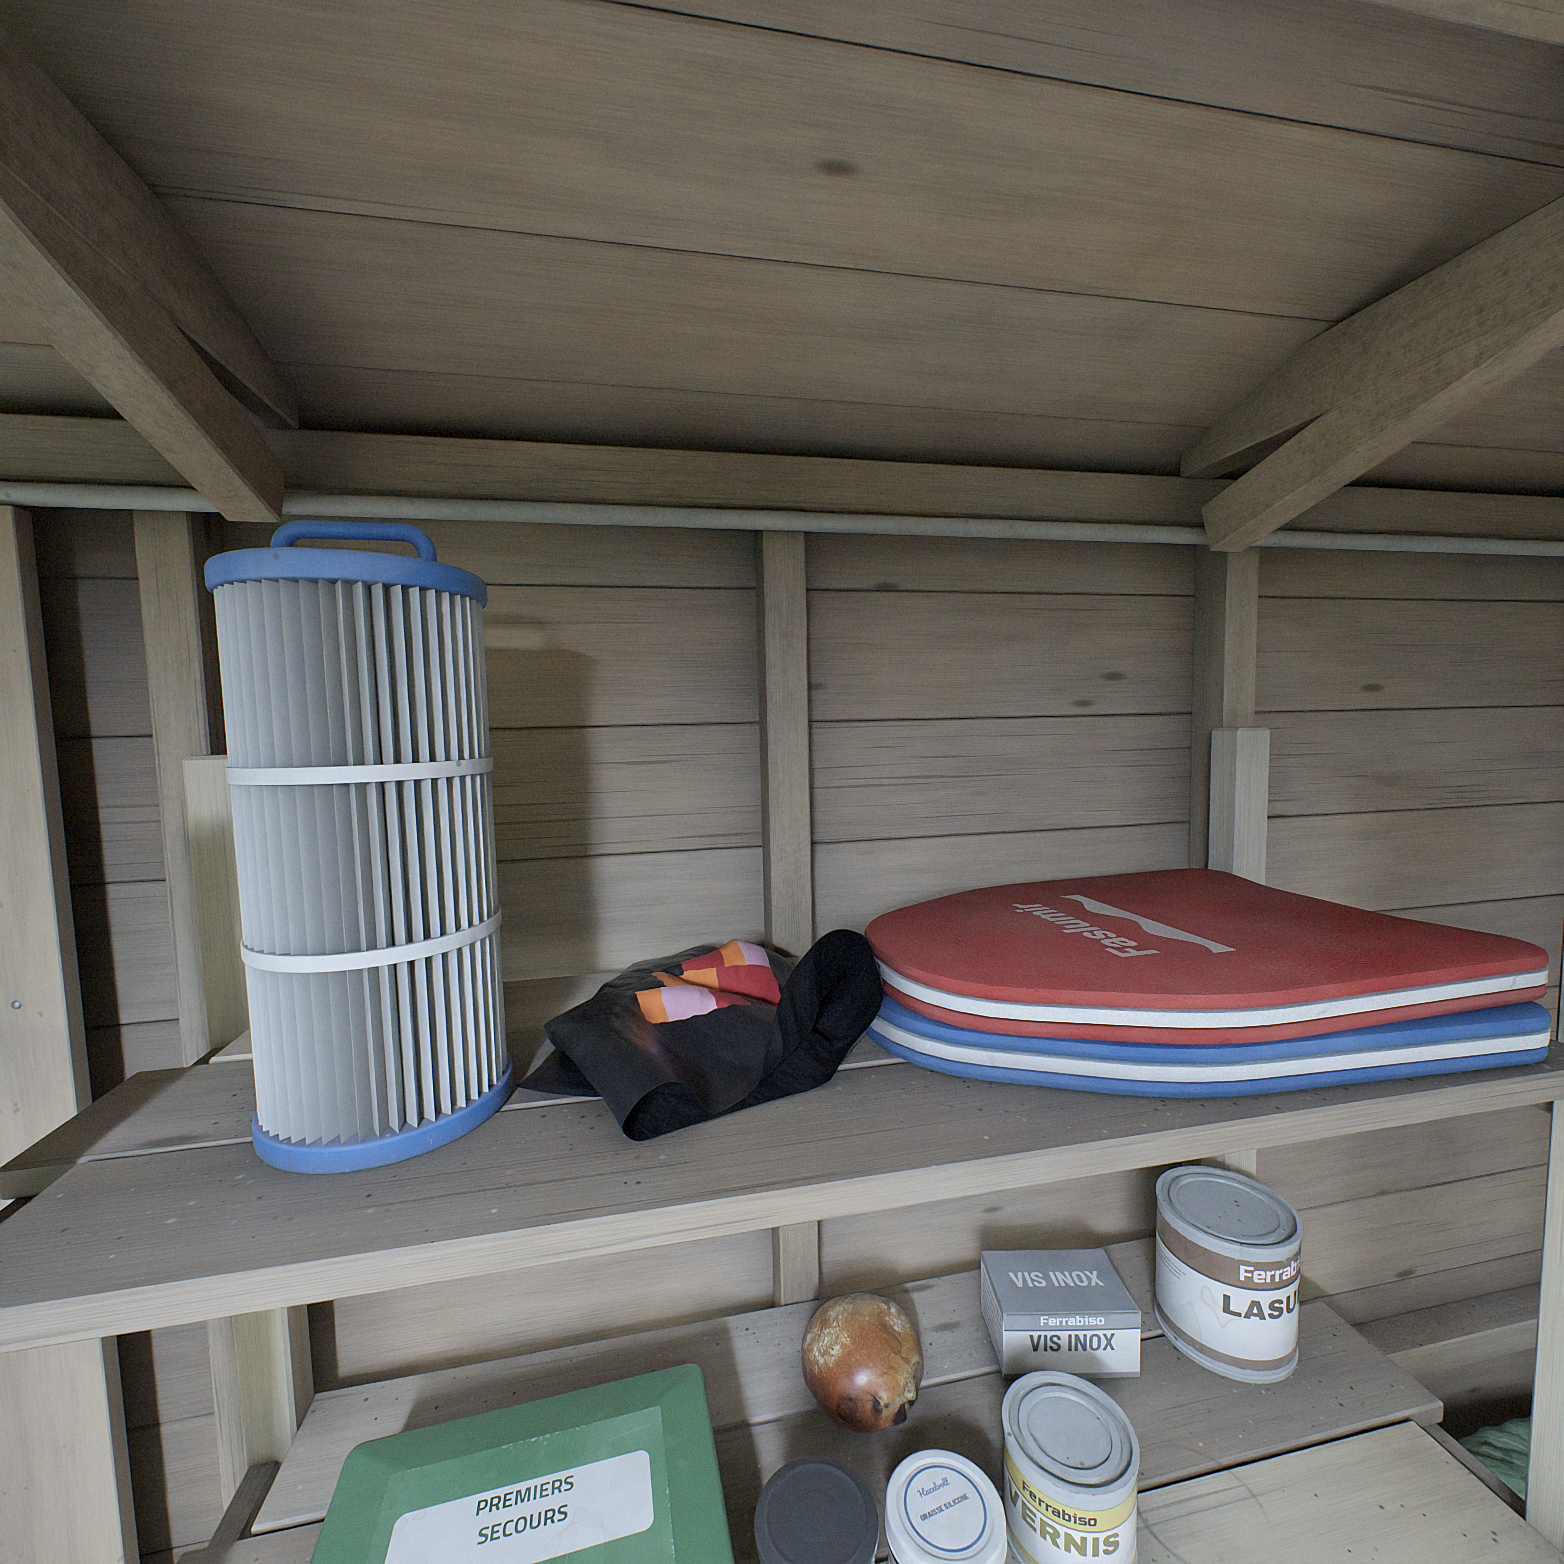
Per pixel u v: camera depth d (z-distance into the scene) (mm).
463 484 587
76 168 338
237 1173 356
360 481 572
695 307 503
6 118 300
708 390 581
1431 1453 543
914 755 734
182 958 572
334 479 568
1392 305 514
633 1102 369
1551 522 819
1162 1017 402
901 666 724
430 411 580
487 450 589
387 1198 335
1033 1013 414
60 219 328
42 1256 302
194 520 557
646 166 408
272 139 380
